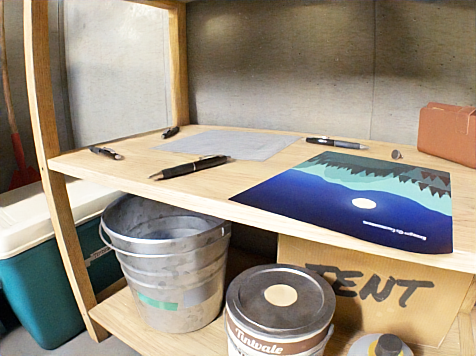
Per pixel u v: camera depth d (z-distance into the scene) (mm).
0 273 517
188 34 782
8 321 673
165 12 800
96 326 644
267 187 334
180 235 738
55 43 1079
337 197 300
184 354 518
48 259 582
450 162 433
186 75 813
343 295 549
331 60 609
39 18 423
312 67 637
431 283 445
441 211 254
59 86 1146
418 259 207
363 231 229
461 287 414
